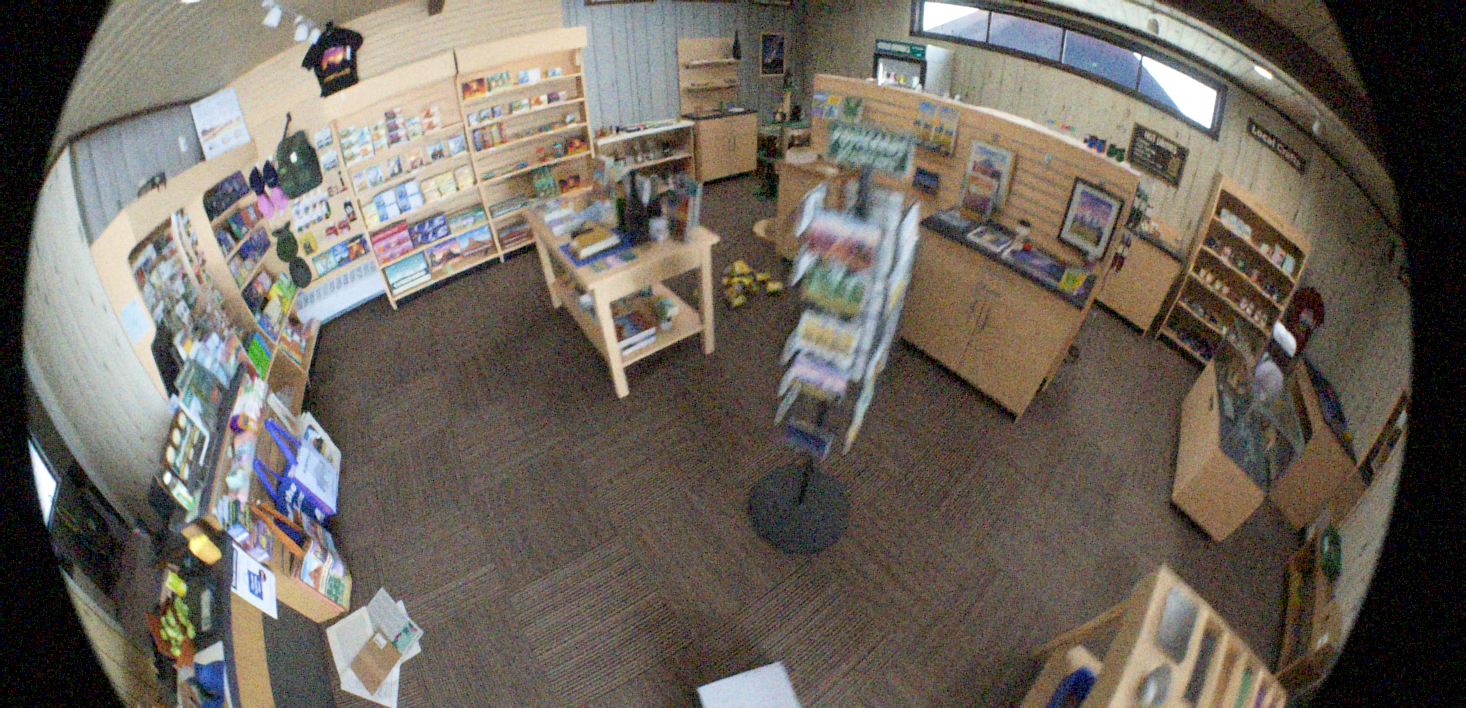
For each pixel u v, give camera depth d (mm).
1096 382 2337
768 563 1660
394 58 2529
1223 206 1776
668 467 2060
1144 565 1268
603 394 2452
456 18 2675
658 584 1593
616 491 1950
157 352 651
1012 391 2066
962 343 2265
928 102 2227
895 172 858
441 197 3206
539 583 1564
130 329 585
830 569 1619
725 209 4528
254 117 1794
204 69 832
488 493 1905
